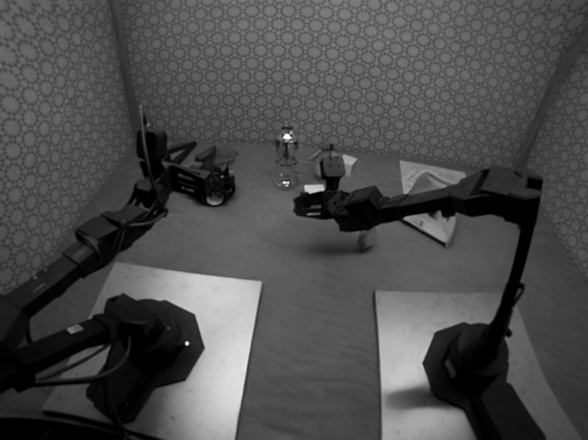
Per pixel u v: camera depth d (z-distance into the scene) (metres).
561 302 0.713
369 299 0.745
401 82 1.047
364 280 0.788
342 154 1.231
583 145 0.819
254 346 0.647
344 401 0.558
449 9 0.839
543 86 0.949
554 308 0.699
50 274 0.328
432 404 0.527
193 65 1.061
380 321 0.680
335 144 1.243
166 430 0.474
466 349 0.534
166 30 0.966
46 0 0.649
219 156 1.183
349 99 1.114
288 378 0.595
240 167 1.142
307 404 0.554
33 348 0.322
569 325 0.658
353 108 1.136
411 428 0.493
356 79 1.060
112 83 1.005
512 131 1.097
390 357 0.613
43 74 0.667
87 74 0.846
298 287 0.768
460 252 0.863
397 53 0.977
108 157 1.073
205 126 1.231
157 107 1.181
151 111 1.193
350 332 0.679
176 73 1.083
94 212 0.939
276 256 0.839
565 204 0.893
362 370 0.610
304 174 1.120
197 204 0.983
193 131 1.249
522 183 0.350
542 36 0.842
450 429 0.484
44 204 0.742
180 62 1.053
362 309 0.724
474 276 0.796
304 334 0.673
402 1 0.850
